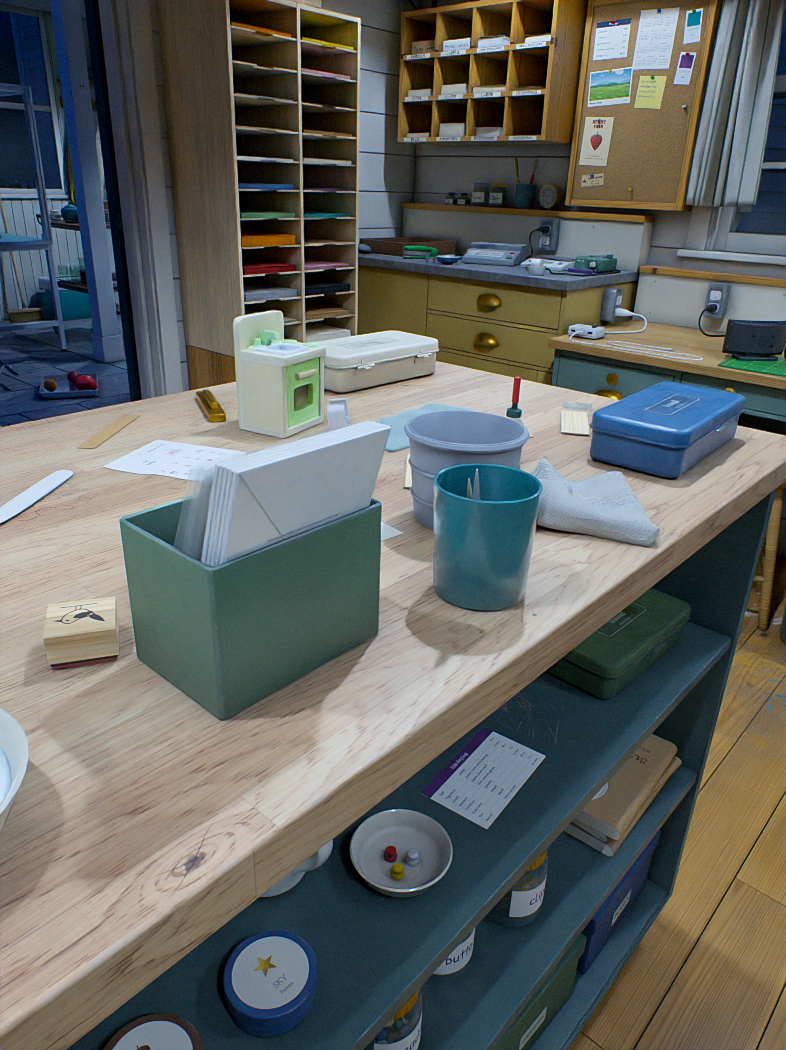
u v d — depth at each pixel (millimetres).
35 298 6519
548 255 2698
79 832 343
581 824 1005
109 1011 300
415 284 2721
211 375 2577
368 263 2808
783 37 3779
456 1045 765
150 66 2245
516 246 2709
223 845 339
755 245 2440
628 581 595
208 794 367
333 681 453
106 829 345
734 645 1043
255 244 2346
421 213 3150
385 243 2915
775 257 2362
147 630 445
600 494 727
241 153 2528
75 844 337
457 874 666
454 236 3075
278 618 423
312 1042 532
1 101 5916
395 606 535
